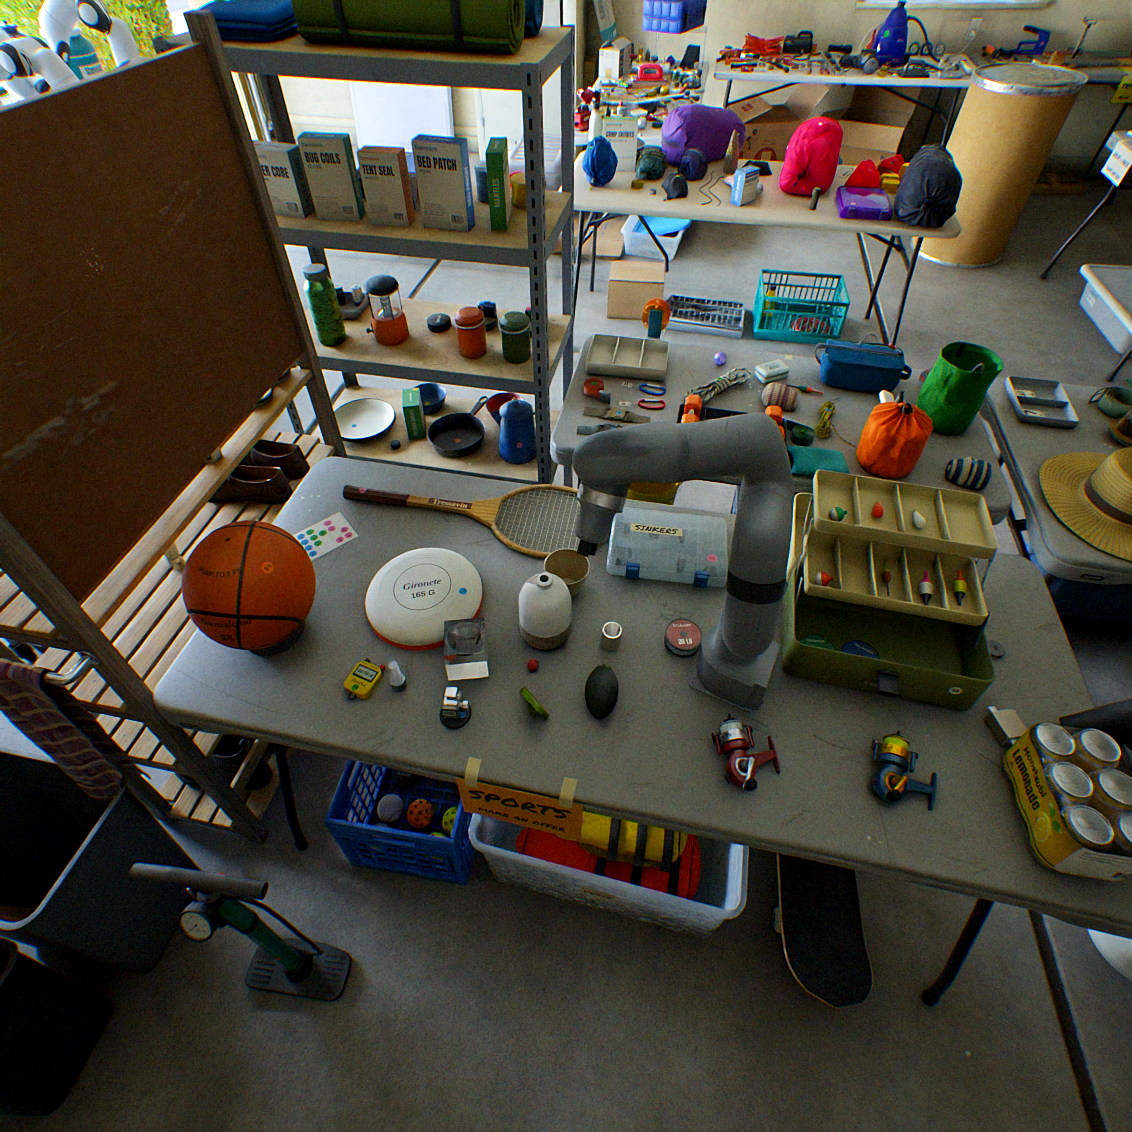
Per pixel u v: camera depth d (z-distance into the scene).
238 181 1.367
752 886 1.713
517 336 1.839
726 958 1.602
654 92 4.102
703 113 3.127
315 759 1.953
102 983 1.575
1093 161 5.088
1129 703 1.070
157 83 1.147
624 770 1.143
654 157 3.127
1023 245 4.398
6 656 1.296
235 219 1.373
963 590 1.238
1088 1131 1.402
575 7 4.770
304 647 1.319
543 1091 1.434
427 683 1.262
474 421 2.270
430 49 1.422
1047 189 4.991
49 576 1.048
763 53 4.888
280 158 1.623
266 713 1.218
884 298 3.913
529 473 2.126
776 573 0.885
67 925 1.298
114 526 1.176
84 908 1.331
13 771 1.502
